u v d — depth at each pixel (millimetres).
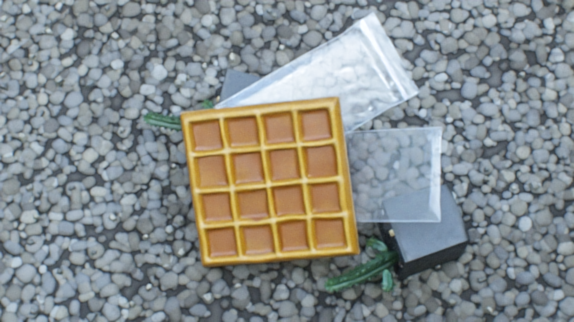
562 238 1561
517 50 1630
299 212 1512
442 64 1626
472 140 1597
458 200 1575
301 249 1518
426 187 1580
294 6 1650
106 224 1570
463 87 1617
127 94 1618
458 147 1595
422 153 1593
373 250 1558
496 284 1545
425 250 1487
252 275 1551
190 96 1616
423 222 1497
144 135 1602
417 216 1499
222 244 1536
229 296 1544
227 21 1645
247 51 1633
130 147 1598
